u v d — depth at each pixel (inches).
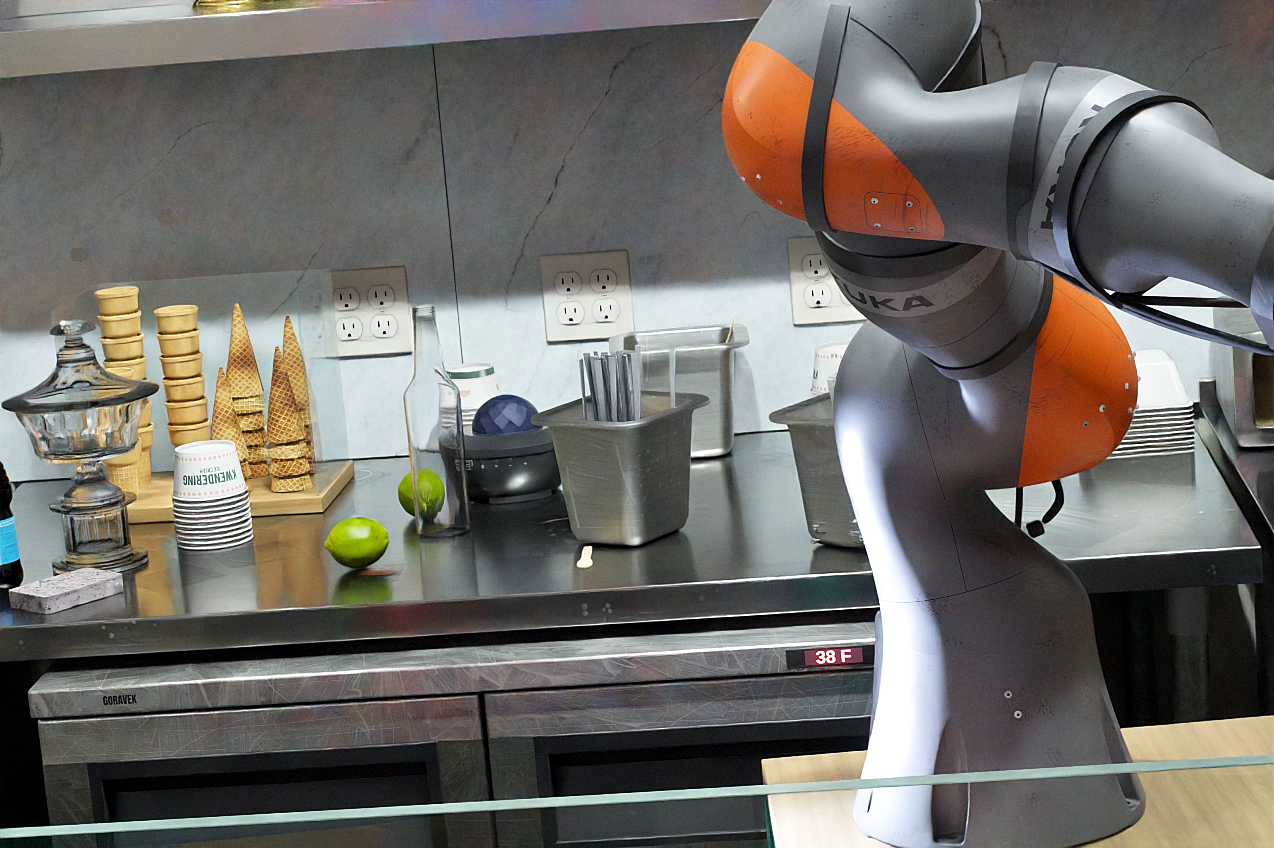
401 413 159.53
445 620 130.49
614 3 143.23
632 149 156.05
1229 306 81.93
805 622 130.41
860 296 90.52
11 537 137.96
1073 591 98.12
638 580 130.64
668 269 157.18
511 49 155.40
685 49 154.87
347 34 144.27
